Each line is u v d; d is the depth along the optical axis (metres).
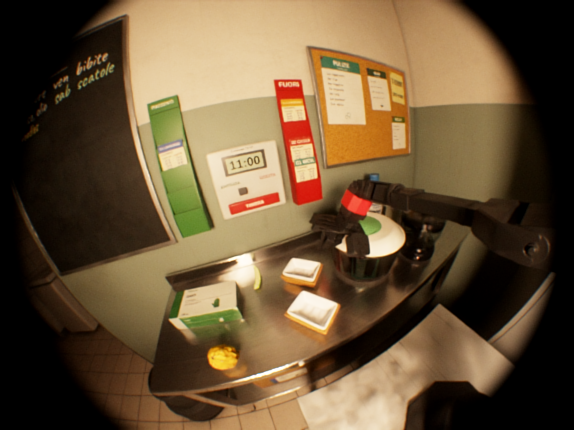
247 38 0.384
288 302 0.469
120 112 0.326
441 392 0.135
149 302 0.589
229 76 0.425
